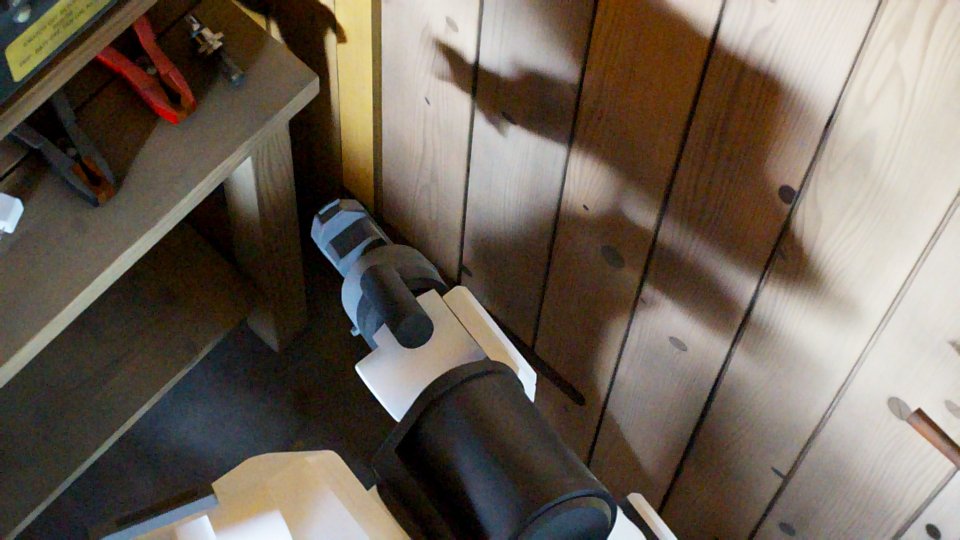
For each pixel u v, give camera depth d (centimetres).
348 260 201.0
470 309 189.2
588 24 187.5
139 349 273.7
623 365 244.8
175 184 221.8
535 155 218.5
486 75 212.5
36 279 217.5
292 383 296.4
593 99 197.8
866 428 206.8
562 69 198.3
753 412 226.1
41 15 174.0
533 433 153.5
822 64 162.3
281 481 152.7
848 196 175.1
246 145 224.4
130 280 277.0
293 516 151.6
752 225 192.5
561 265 235.8
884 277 180.9
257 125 224.5
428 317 186.6
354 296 197.6
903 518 216.4
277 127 227.8
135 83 223.1
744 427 231.3
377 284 191.0
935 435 175.1
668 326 225.7
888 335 188.2
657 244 211.8
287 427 294.1
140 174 222.1
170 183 221.8
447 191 245.4
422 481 156.5
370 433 294.3
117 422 270.1
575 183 215.8
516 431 153.4
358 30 227.5
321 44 241.0
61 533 287.5
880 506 218.7
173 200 221.1
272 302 279.4
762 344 211.0
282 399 295.6
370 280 192.0
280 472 153.4
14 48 174.2
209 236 282.3
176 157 222.9
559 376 264.2
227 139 223.8
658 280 218.4
